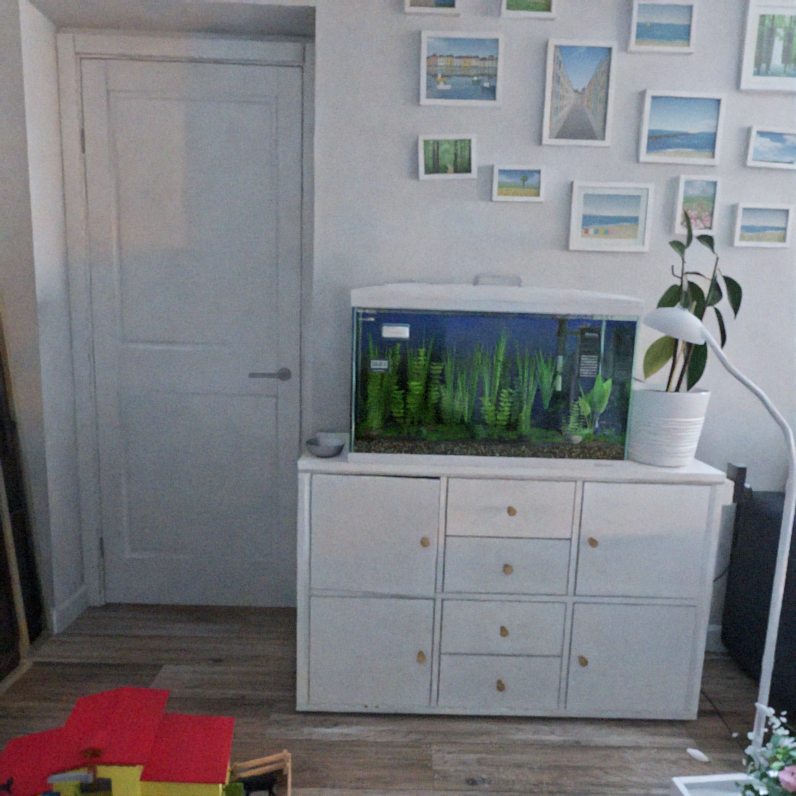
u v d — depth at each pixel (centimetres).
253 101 198.0
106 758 114.9
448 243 185.5
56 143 194.9
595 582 160.8
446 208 183.9
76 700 169.6
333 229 184.5
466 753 154.0
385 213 183.9
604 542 159.1
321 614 161.4
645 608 162.1
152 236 203.8
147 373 210.8
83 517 216.8
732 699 179.8
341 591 160.5
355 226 184.4
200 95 197.5
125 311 207.5
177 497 217.9
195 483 217.2
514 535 158.5
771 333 190.7
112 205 202.3
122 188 201.3
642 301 149.9
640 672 164.9
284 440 215.0
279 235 204.1
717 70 178.6
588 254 186.4
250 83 196.6
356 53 176.8
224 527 219.8
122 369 210.5
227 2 174.5
